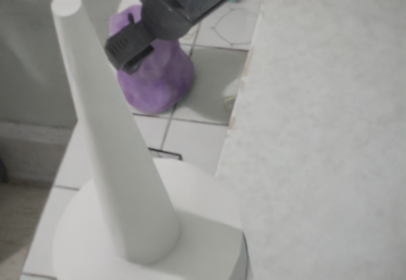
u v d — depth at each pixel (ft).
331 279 1.630
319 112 1.810
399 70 1.838
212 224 0.889
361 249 1.652
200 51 4.289
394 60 1.851
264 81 1.863
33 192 7.623
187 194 0.907
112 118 0.735
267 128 1.805
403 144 1.751
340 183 1.724
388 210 1.685
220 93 4.155
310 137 1.783
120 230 0.835
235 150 1.788
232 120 1.825
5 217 7.533
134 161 0.776
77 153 4.081
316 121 1.800
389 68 1.843
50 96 6.842
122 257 0.872
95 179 0.798
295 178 1.741
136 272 0.868
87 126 0.741
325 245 1.664
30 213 7.524
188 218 0.891
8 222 7.506
